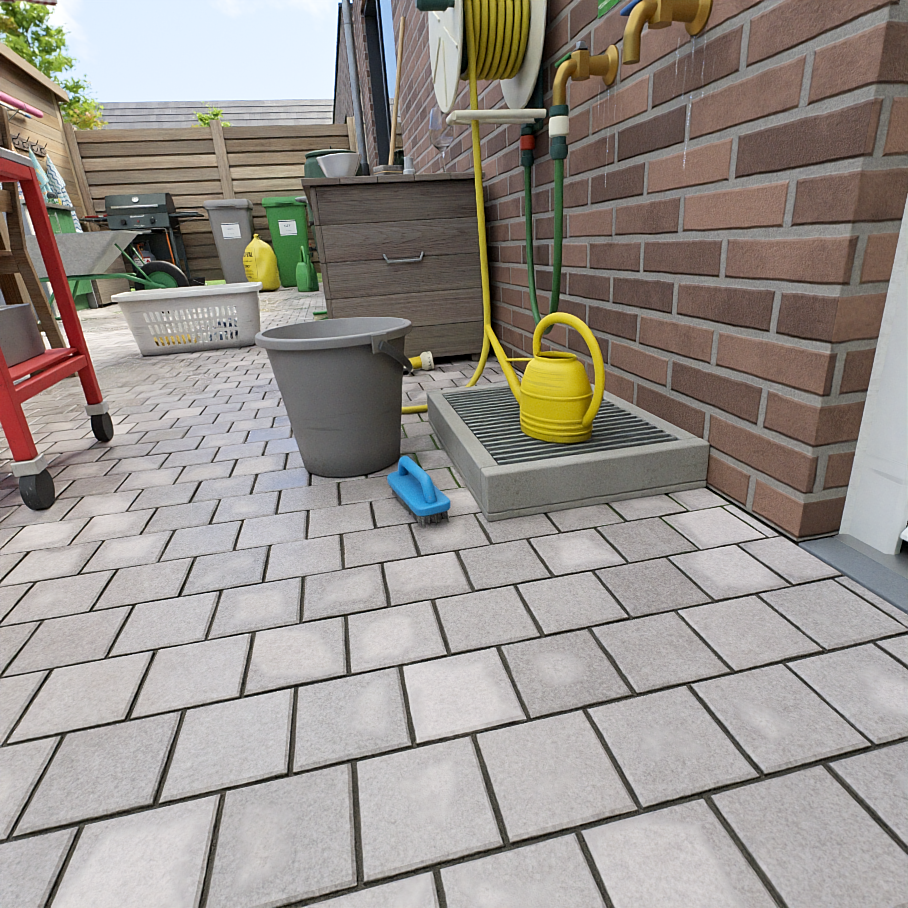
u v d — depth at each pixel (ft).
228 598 2.242
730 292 2.566
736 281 2.519
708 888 1.157
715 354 2.727
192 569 2.482
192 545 2.676
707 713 1.575
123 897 1.209
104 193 21.221
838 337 2.075
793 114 2.104
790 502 2.380
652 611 2.014
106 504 3.194
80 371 4.126
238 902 1.186
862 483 2.292
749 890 1.150
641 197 3.170
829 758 1.432
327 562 2.457
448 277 5.927
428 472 3.355
